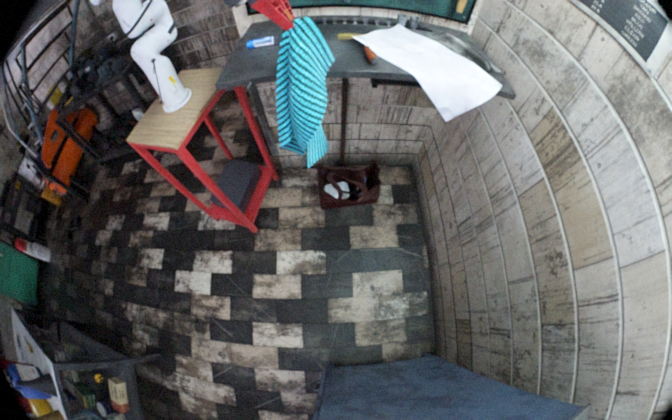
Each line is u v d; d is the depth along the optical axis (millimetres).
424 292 1312
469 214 906
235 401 1003
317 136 569
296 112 443
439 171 1185
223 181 1264
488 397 440
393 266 1368
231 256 1350
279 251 1378
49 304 916
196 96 665
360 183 1276
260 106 563
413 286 1325
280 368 1116
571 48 266
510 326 593
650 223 153
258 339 1173
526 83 474
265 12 264
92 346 707
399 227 1462
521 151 562
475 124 797
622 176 224
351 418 473
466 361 832
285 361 1135
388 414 480
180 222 1415
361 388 710
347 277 1336
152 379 963
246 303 1249
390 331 1223
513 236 625
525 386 442
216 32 1306
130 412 593
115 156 1535
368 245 1412
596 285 291
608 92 210
